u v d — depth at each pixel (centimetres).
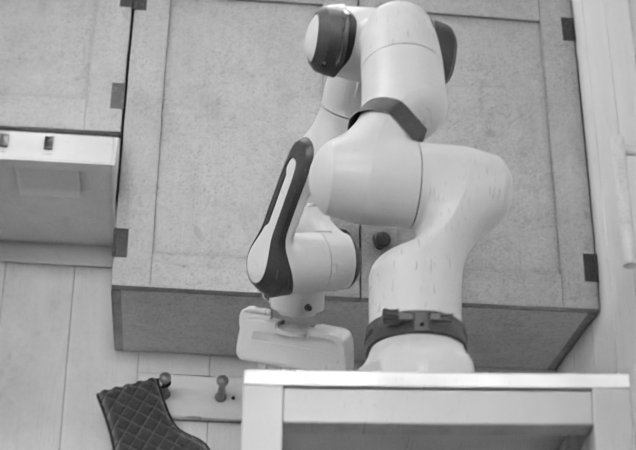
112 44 269.8
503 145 270.5
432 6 282.6
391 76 177.6
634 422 233.1
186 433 260.3
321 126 209.0
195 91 268.0
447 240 165.1
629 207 213.8
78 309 278.8
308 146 208.5
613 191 252.7
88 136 246.4
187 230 254.6
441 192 168.0
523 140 271.5
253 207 258.2
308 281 215.5
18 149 243.7
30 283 280.1
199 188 258.7
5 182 260.1
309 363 229.2
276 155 263.7
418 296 160.8
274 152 264.0
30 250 282.4
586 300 256.6
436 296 161.3
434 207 167.8
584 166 269.6
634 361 235.2
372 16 187.3
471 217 168.0
